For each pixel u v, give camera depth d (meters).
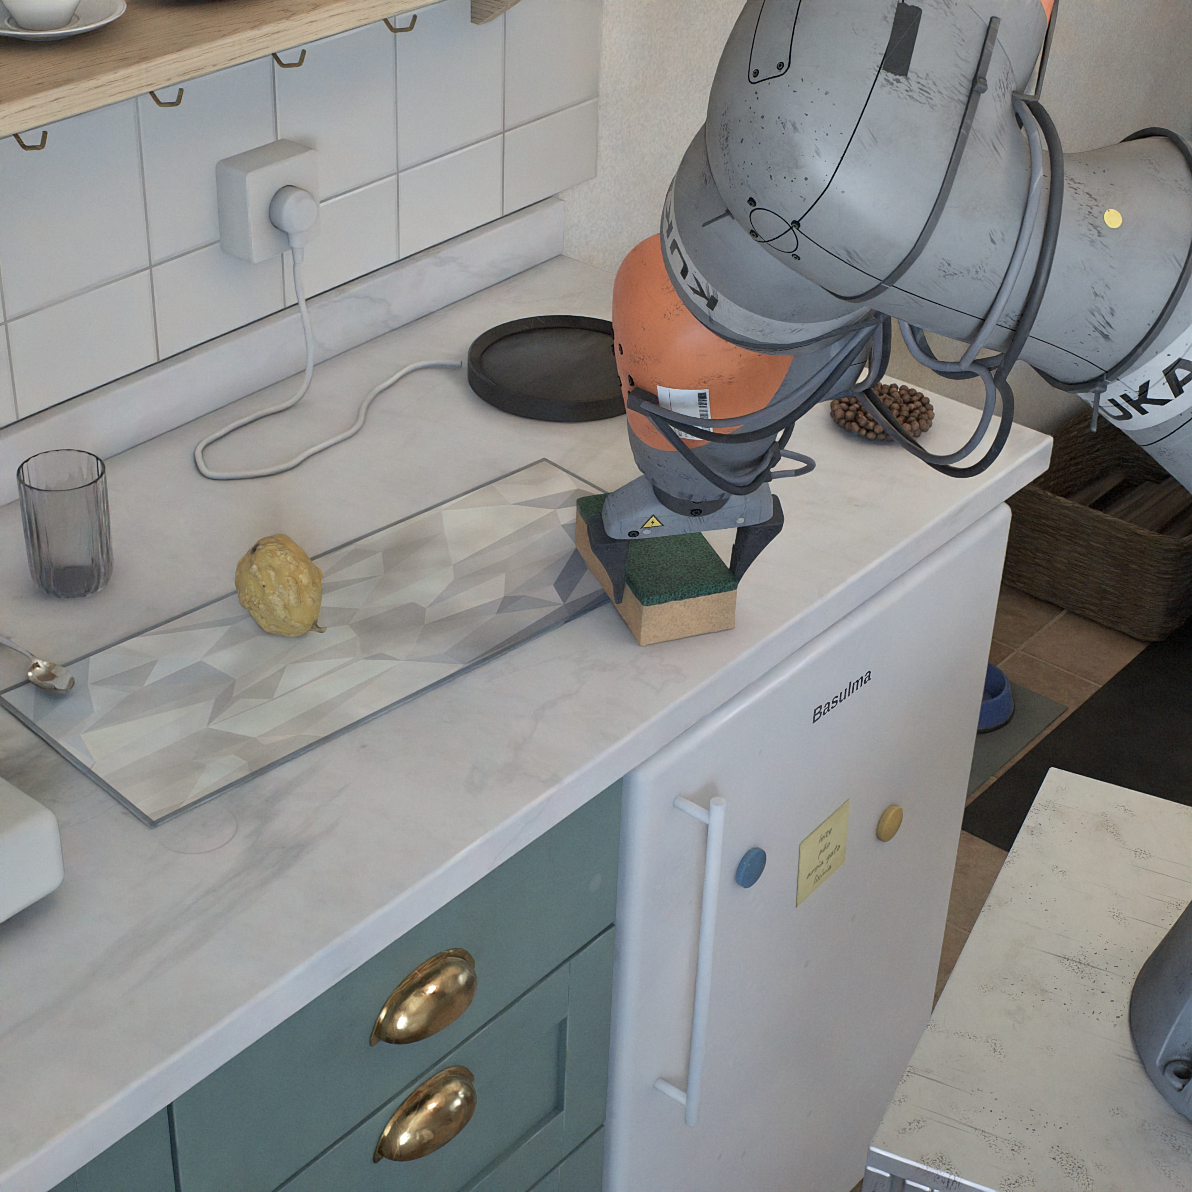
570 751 1.516
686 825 1.677
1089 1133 1.263
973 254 0.979
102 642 1.609
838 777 1.870
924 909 2.155
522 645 1.626
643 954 1.701
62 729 1.512
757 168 0.971
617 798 1.597
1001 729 3.093
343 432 1.886
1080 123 3.149
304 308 1.903
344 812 1.449
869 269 0.986
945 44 0.957
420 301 2.090
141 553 1.717
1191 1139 1.262
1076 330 1.016
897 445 1.917
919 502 1.832
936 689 1.969
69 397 1.803
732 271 1.157
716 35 2.348
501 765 1.499
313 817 1.443
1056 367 1.050
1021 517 3.339
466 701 1.562
